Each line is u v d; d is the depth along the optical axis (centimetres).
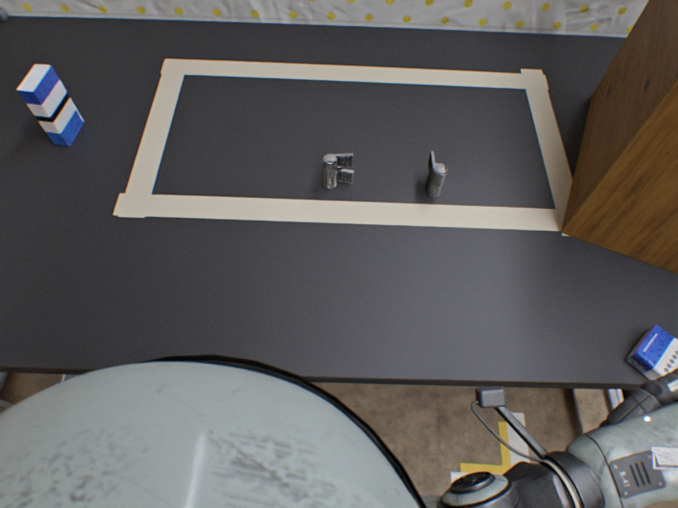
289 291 63.1
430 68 85.2
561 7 86.4
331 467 9.9
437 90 82.5
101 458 8.4
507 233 68.4
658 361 57.0
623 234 64.0
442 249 66.8
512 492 42.2
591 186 61.5
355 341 59.9
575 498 42.3
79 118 75.4
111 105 78.8
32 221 67.4
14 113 77.4
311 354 59.0
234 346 59.2
